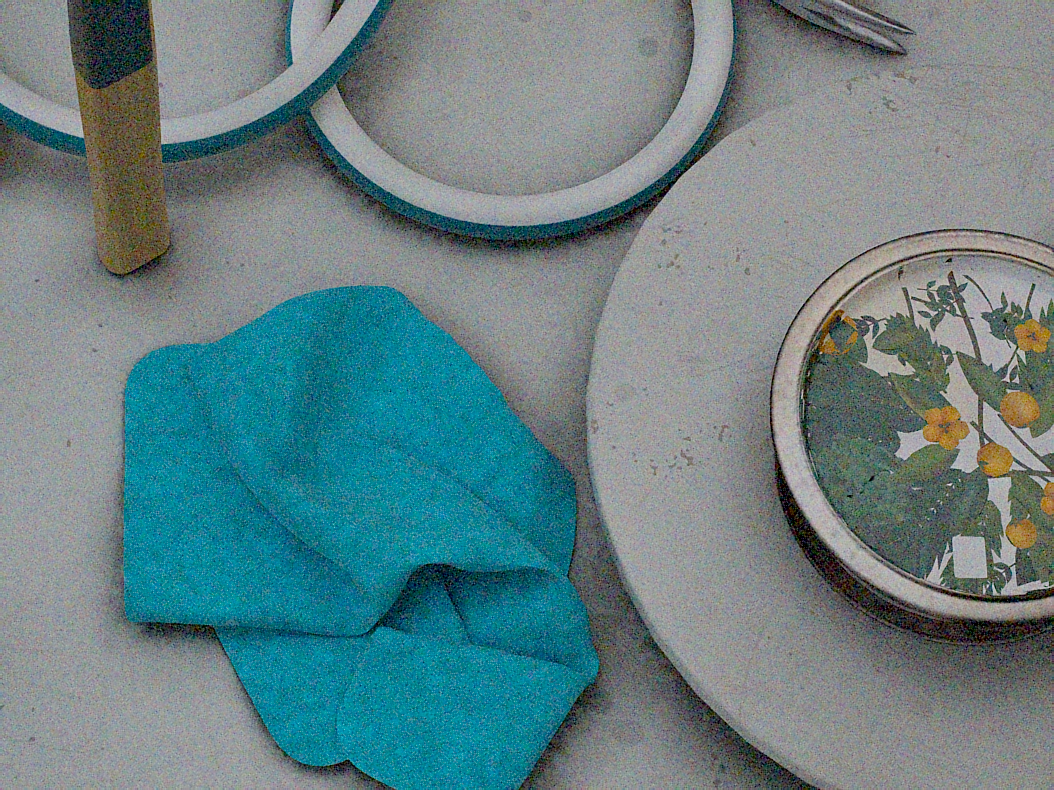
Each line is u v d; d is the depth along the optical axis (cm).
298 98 109.8
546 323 110.1
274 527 104.7
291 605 102.7
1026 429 100.7
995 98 111.0
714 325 105.8
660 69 115.4
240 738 102.1
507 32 115.5
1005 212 108.9
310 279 110.1
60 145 108.4
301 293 109.8
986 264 103.1
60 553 104.5
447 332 109.6
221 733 102.2
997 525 99.0
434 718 101.2
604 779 102.6
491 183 112.5
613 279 111.2
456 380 106.7
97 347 108.1
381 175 110.3
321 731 101.7
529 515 105.5
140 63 96.3
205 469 106.0
